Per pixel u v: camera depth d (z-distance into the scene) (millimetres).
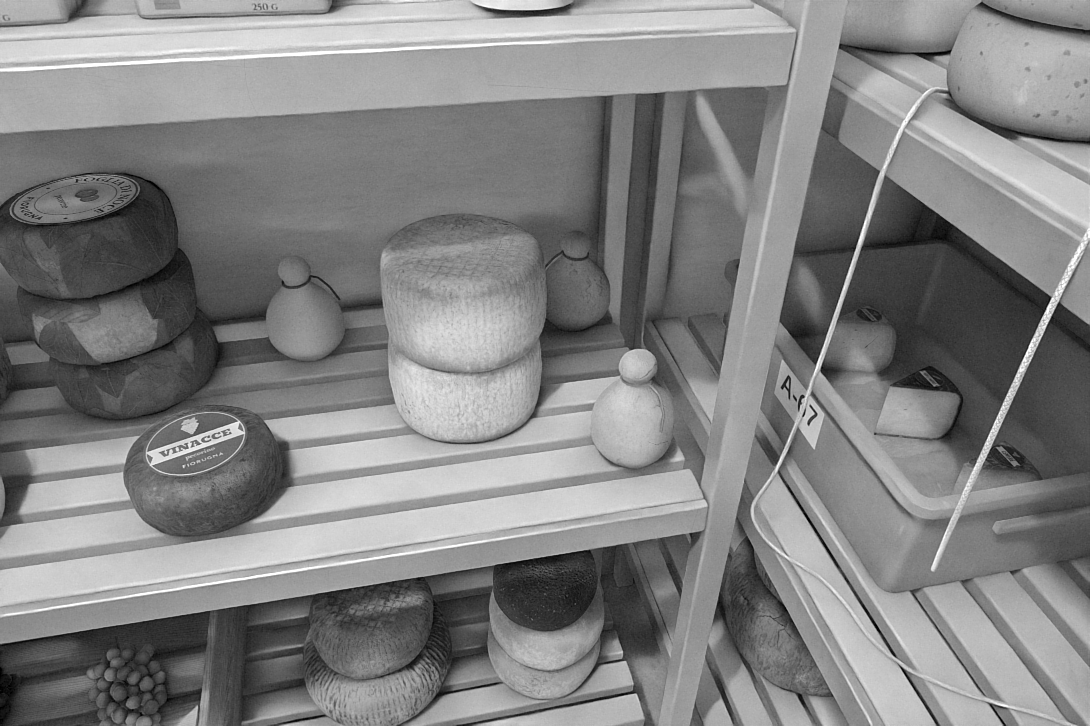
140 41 419
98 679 1004
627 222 975
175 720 996
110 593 617
